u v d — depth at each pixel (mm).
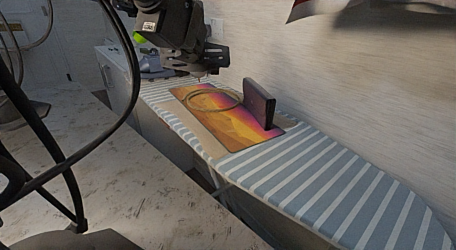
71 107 645
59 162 153
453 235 469
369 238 297
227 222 326
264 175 402
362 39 496
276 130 553
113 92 1438
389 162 532
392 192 380
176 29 254
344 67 548
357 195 369
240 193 1211
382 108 508
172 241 295
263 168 420
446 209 466
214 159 436
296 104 708
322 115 643
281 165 431
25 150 451
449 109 412
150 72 884
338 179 403
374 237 299
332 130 632
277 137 527
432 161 460
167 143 1359
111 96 1579
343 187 385
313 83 634
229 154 454
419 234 307
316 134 552
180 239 298
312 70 623
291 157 457
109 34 2650
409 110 466
